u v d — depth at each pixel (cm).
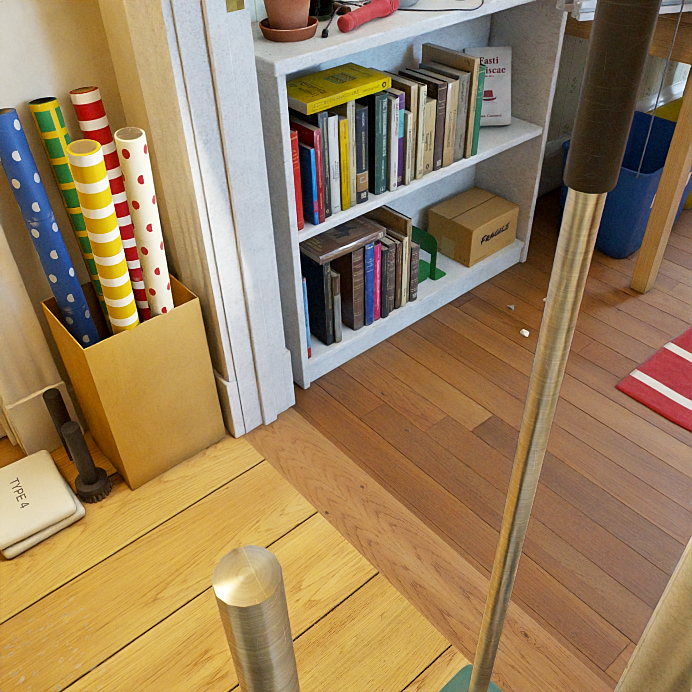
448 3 147.5
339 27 132.5
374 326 179.8
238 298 139.1
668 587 81.9
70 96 122.7
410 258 178.7
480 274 203.4
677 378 171.9
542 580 130.7
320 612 126.8
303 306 157.2
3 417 154.4
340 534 139.6
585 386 171.1
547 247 220.9
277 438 159.6
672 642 75.7
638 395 167.6
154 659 120.8
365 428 162.0
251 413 159.0
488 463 153.0
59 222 136.1
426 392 170.9
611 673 117.1
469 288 203.1
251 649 33.5
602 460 152.9
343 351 177.4
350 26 131.6
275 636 33.6
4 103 119.3
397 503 145.1
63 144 122.5
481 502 144.9
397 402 168.4
